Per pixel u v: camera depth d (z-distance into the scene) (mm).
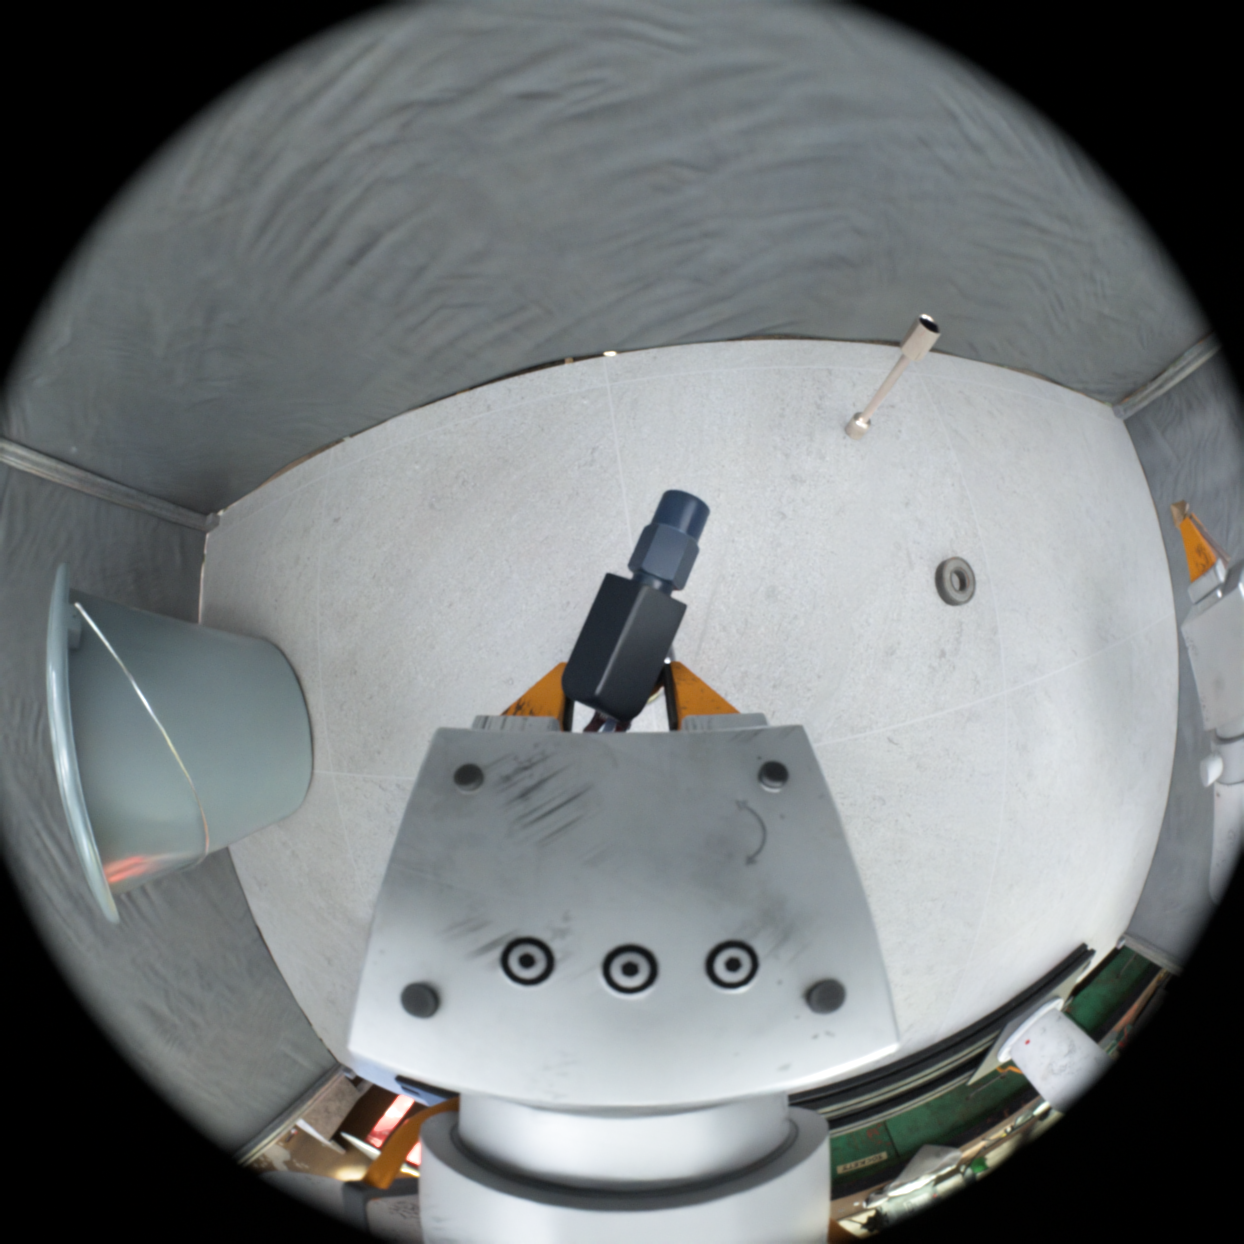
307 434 317
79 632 75
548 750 76
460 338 260
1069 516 233
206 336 134
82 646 81
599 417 304
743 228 175
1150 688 182
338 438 342
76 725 63
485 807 65
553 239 183
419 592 308
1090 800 194
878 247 167
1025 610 238
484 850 58
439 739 78
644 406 300
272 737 251
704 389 295
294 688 300
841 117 66
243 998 197
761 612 272
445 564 307
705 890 53
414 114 61
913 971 212
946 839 229
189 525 335
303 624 325
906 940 220
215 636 234
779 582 273
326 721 310
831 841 57
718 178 134
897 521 264
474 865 55
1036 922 185
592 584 289
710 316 268
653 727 274
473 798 66
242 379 200
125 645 123
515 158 113
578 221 169
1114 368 147
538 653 289
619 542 290
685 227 176
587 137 103
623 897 52
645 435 297
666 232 181
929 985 204
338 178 82
